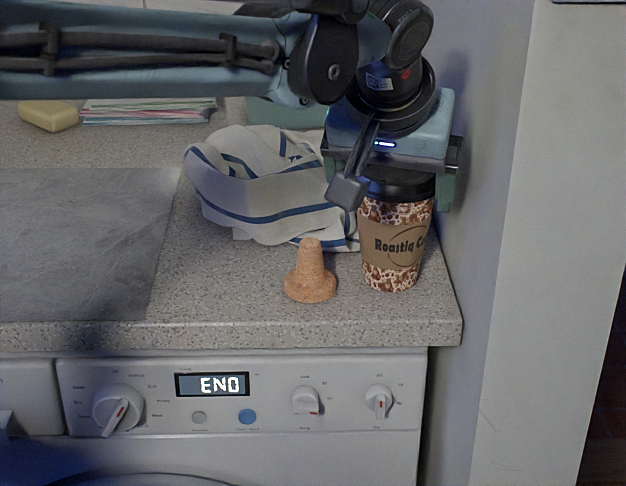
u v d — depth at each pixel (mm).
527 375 709
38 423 872
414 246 782
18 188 980
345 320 768
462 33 781
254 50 450
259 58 466
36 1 372
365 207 765
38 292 797
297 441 904
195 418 871
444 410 890
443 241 888
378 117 616
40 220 916
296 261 854
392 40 549
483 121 699
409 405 880
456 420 825
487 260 689
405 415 886
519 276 659
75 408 864
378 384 861
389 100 610
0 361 836
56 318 762
